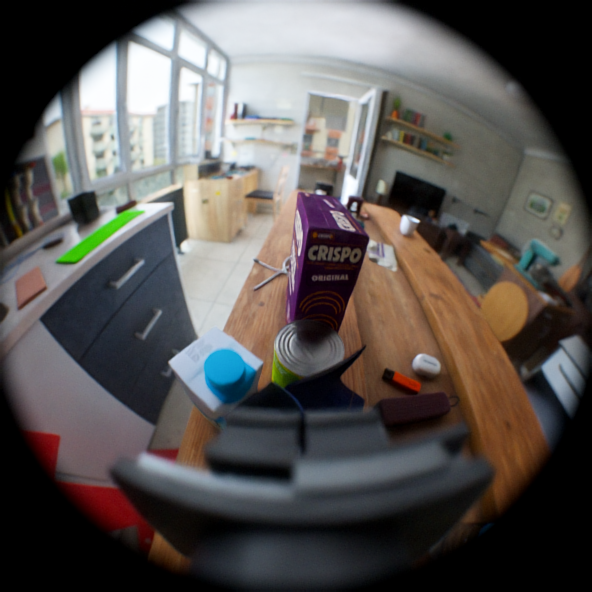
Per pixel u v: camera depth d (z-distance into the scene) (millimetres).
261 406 178
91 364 396
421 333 434
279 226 720
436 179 2514
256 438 52
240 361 140
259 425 59
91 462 304
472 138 1899
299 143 2534
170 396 934
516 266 1082
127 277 516
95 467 311
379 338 413
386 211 1180
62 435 238
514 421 203
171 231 779
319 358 207
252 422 59
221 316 1466
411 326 450
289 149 2605
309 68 1752
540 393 435
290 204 963
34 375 202
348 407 257
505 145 1739
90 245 401
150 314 716
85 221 522
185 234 2028
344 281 215
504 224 2459
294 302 247
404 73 1455
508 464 145
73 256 349
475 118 1665
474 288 2336
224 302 1582
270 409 196
